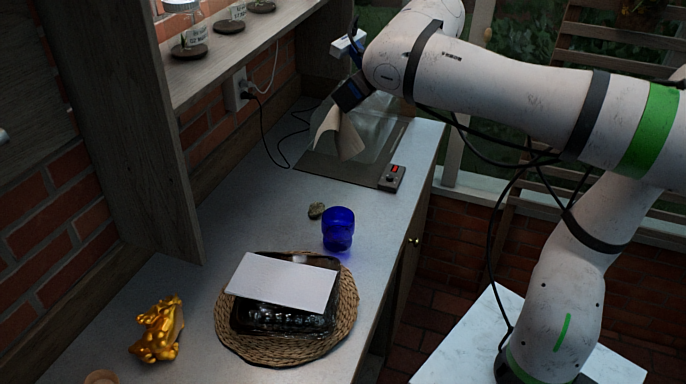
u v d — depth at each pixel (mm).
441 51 645
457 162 1855
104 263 1014
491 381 954
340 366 953
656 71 1374
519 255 2025
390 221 1303
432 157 1558
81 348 960
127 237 1050
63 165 873
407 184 1438
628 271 1884
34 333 871
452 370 971
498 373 956
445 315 2142
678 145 540
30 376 882
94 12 707
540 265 920
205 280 1114
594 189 862
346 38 905
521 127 639
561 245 923
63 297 939
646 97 557
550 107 597
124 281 1088
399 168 1461
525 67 625
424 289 2258
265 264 1043
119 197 969
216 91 1313
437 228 2085
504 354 945
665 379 1921
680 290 1854
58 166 862
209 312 1044
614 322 2068
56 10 730
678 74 697
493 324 1064
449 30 729
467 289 2246
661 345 2052
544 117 605
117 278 1062
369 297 1094
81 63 779
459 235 2071
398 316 1832
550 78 604
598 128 572
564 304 803
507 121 646
